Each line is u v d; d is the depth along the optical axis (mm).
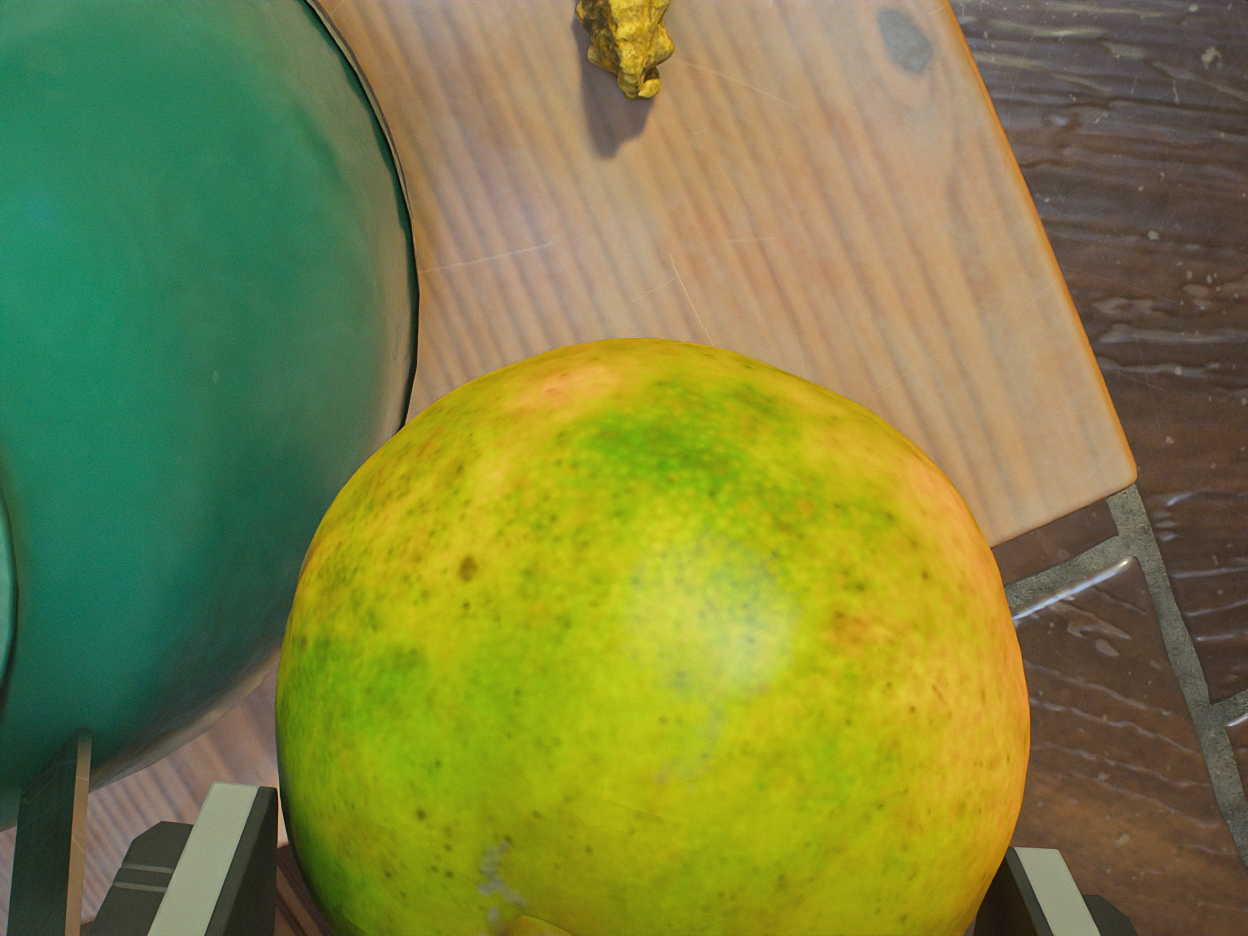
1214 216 1132
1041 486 404
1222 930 1320
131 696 285
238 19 306
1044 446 400
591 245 387
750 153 379
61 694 273
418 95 376
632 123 378
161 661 286
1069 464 402
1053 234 1139
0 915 450
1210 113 1109
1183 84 1103
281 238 296
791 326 392
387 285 332
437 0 369
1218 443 1186
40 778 281
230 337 282
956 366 394
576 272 389
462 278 390
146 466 268
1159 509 1203
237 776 433
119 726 288
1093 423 398
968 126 376
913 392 397
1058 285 388
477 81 375
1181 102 1107
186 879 175
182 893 172
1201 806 1282
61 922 246
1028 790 1277
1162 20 1089
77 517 261
